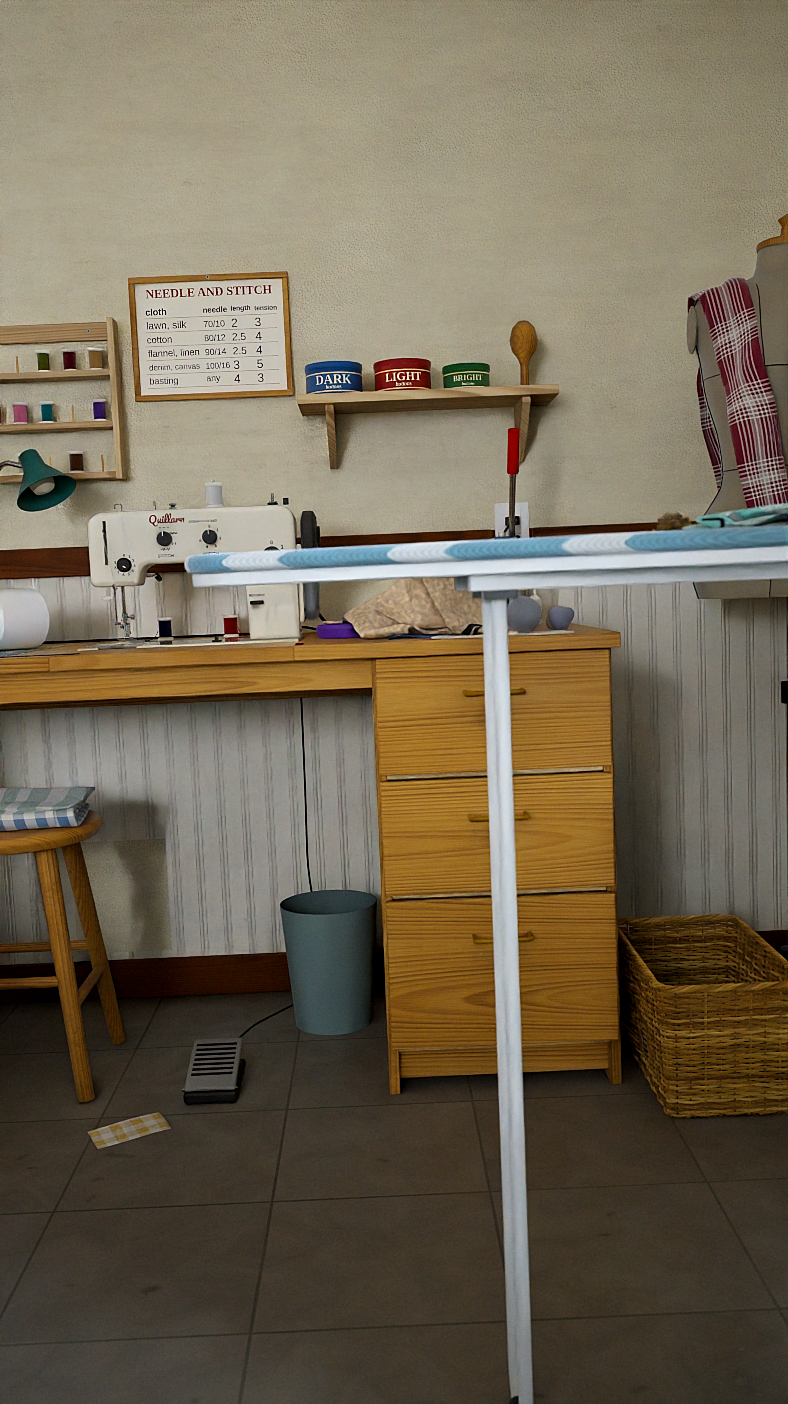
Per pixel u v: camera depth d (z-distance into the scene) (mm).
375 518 2538
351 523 2538
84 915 2290
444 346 2506
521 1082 1151
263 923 2618
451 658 1984
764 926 2631
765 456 2127
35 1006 2600
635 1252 1559
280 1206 1713
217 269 2486
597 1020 2045
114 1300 1502
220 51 2446
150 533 2180
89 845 2597
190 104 2455
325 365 2370
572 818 2011
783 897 2625
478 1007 2041
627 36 2452
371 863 2608
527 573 1059
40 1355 1400
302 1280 1528
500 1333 1404
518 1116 1151
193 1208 1718
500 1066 1251
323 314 2497
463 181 2475
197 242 2481
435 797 2006
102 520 2176
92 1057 2298
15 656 1994
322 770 2588
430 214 2480
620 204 2483
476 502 2537
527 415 2412
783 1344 1363
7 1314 1483
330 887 2612
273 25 2442
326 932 2323
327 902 2503
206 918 2616
